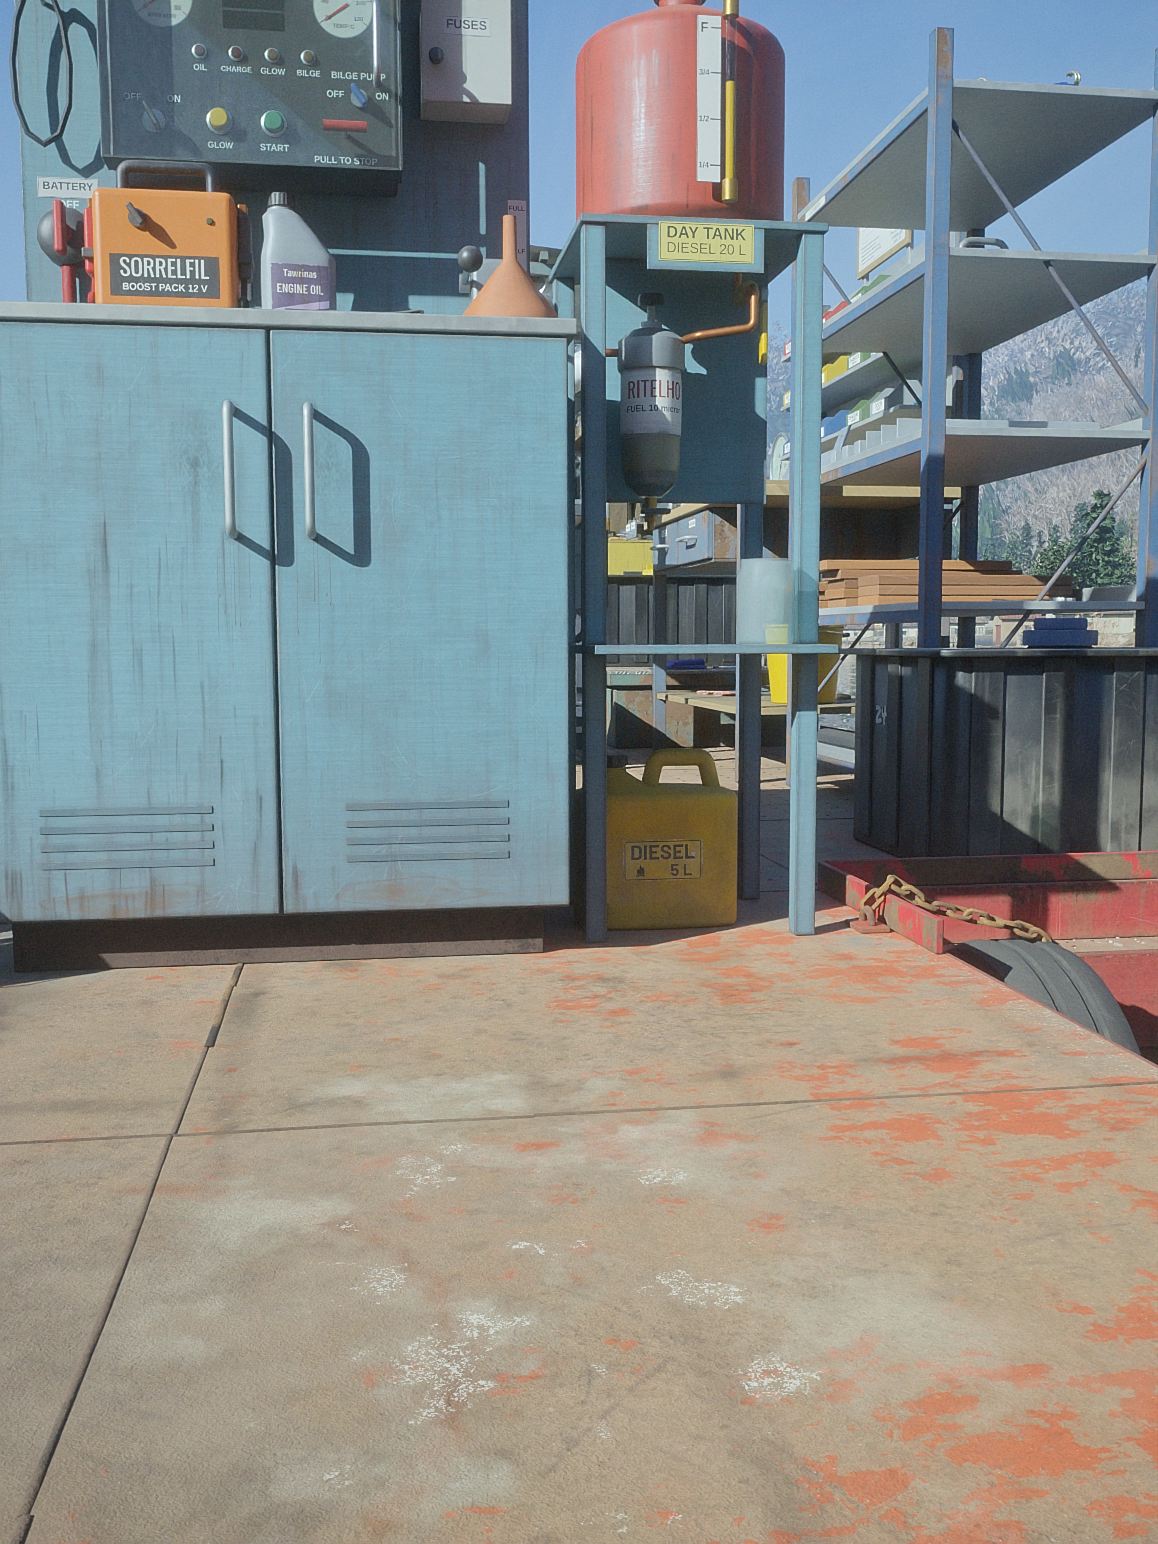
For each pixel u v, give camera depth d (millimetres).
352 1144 1181
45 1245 985
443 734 1791
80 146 2046
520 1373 811
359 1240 992
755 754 2262
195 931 1825
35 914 1737
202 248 1733
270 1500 692
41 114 2034
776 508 4396
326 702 1765
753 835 2274
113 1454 732
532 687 1803
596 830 1943
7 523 1689
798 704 1970
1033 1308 888
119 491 1704
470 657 1787
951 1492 697
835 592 3634
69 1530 669
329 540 1747
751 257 1895
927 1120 1235
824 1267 948
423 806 1795
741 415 2085
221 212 1732
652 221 1871
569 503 2179
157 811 1746
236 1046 1467
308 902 1786
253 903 1776
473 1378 806
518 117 2135
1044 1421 760
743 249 1892
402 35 2098
